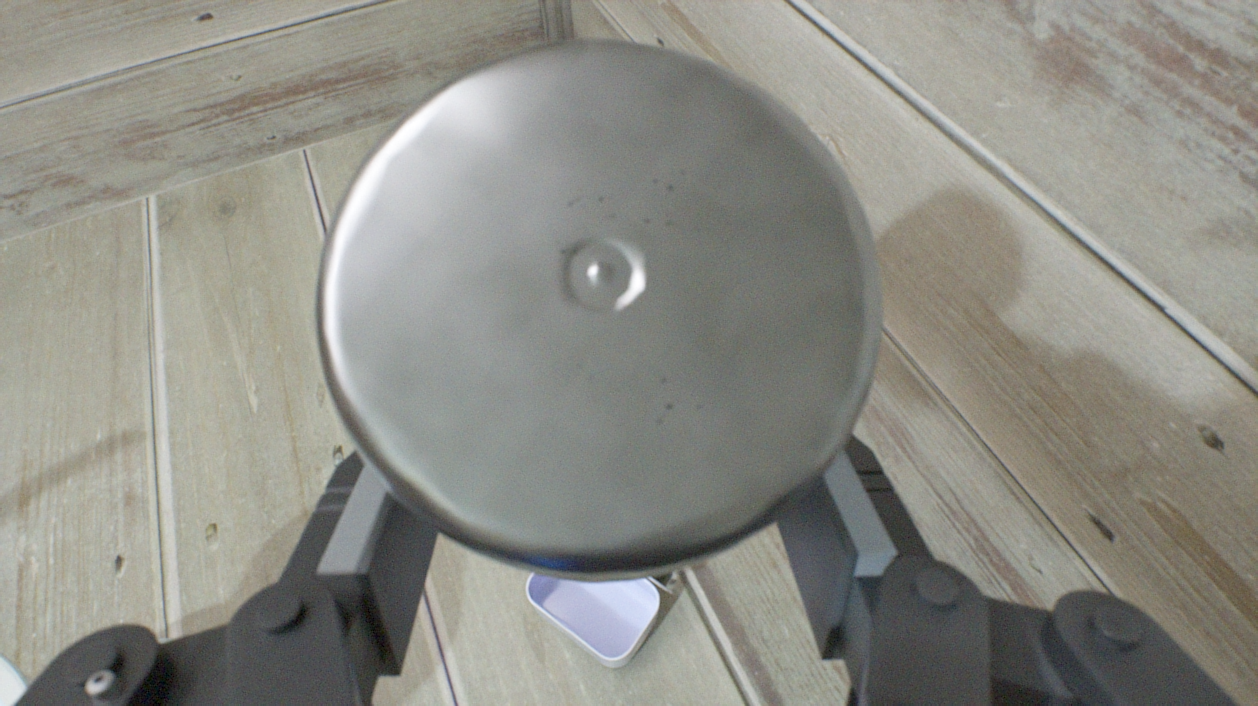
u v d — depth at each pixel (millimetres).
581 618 473
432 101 73
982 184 315
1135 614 74
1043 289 305
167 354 624
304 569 89
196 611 486
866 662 73
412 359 66
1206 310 240
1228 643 279
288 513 527
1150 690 66
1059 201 280
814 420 65
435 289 67
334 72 740
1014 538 386
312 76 733
